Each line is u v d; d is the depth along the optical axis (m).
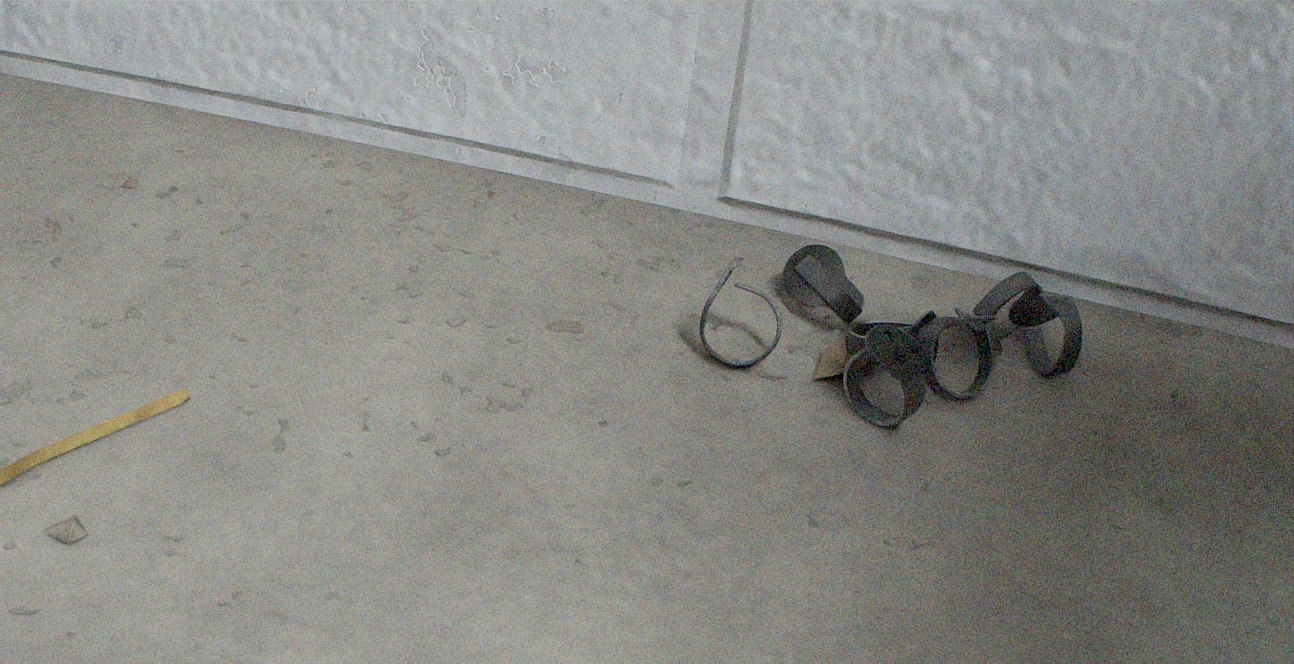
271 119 0.576
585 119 0.549
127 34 0.570
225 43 0.563
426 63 0.551
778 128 0.534
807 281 0.511
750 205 0.553
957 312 0.514
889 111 0.523
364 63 0.556
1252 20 0.482
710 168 0.549
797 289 0.526
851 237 0.551
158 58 0.572
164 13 0.562
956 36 0.506
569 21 0.533
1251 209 0.512
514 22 0.537
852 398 0.493
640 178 0.556
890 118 0.524
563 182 0.564
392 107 0.562
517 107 0.552
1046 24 0.498
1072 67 0.502
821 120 0.530
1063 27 0.497
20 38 0.579
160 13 0.563
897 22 0.508
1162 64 0.495
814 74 0.523
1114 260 0.531
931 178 0.531
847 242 0.552
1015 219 0.532
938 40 0.508
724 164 0.547
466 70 0.549
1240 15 0.482
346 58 0.557
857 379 0.494
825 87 0.524
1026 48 0.503
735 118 0.537
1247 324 0.534
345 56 0.556
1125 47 0.495
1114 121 0.508
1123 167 0.515
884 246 0.549
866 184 0.537
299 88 0.566
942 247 0.545
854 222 0.545
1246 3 0.480
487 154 0.565
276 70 0.564
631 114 0.545
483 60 0.546
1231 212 0.514
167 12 0.562
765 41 0.521
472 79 0.551
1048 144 0.516
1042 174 0.522
